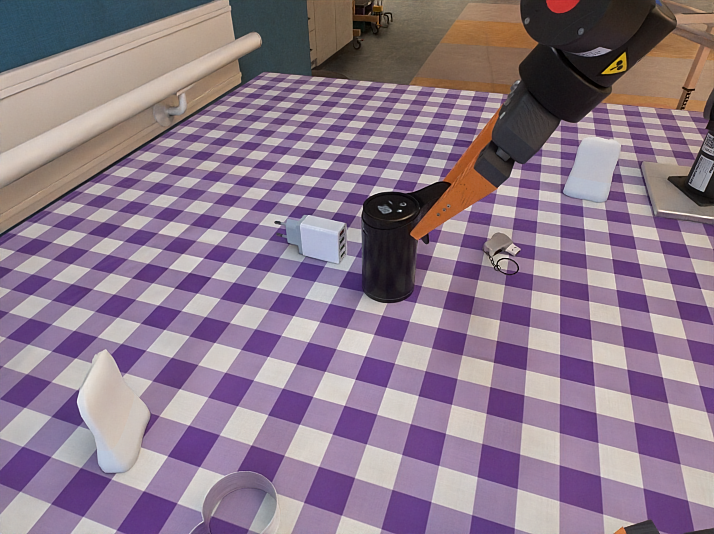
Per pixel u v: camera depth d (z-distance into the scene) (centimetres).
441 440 38.4
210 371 44.2
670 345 46.0
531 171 74.4
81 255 58.7
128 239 61.3
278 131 88.0
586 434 38.7
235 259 57.6
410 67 391.8
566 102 34.3
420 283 53.7
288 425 39.7
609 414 40.1
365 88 106.3
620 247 58.5
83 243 60.7
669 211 62.9
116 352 46.2
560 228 61.9
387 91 104.5
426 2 612.5
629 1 26.6
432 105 97.5
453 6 589.7
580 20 26.9
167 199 69.1
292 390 42.4
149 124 107.6
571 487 35.3
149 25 102.5
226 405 41.3
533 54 35.1
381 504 34.5
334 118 92.6
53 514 34.2
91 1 90.1
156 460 37.4
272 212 65.9
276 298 52.0
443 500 34.7
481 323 48.6
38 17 80.9
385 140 84.2
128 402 37.4
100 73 92.6
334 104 98.7
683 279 53.6
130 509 34.4
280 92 104.9
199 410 40.9
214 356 45.7
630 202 66.7
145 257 58.2
